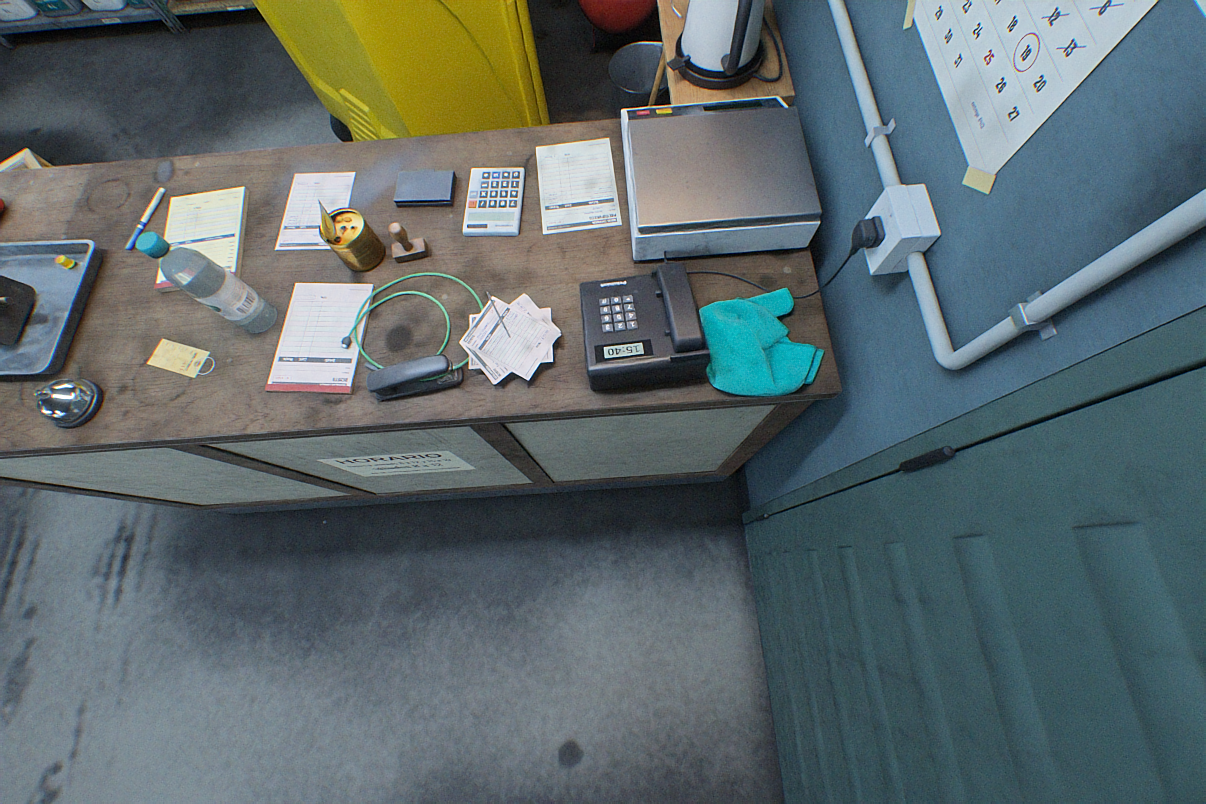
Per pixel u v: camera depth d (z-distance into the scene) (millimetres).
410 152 963
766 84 976
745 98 967
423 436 938
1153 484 366
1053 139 425
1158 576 367
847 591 884
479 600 1591
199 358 838
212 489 1305
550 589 1591
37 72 2485
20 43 2562
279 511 1714
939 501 615
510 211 889
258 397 811
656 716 1465
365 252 842
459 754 1457
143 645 1594
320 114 2304
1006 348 492
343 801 1433
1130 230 368
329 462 1091
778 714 1383
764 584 1433
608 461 1265
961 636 592
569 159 938
